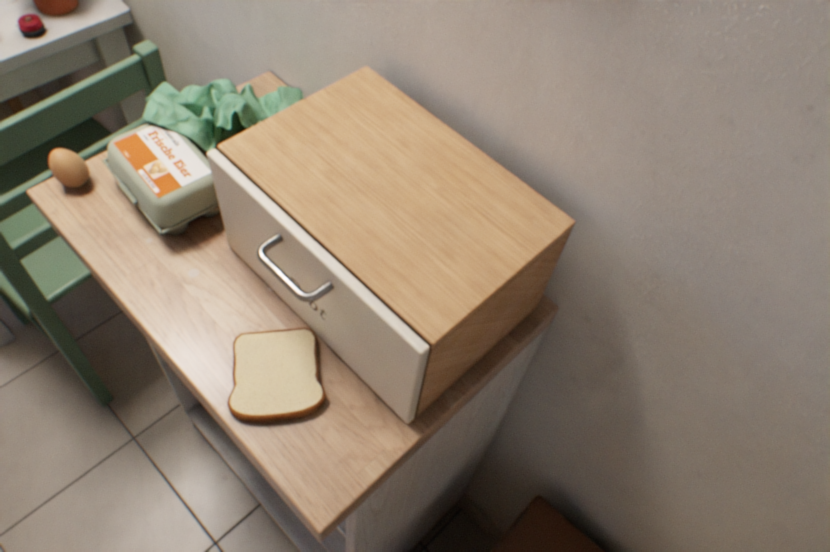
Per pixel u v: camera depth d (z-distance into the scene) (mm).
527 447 1128
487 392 834
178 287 789
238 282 801
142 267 800
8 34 1231
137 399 1613
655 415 815
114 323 1728
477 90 721
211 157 690
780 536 771
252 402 699
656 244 657
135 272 795
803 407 637
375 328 621
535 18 610
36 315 1215
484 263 640
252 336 745
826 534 712
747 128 520
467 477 1306
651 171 611
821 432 638
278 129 720
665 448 839
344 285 617
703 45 508
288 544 1453
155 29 1294
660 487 897
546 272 733
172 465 1529
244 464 1459
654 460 872
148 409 1601
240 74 1130
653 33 533
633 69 565
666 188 610
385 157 711
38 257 1292
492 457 1264
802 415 643
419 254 639
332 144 715
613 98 597
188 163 812
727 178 558
